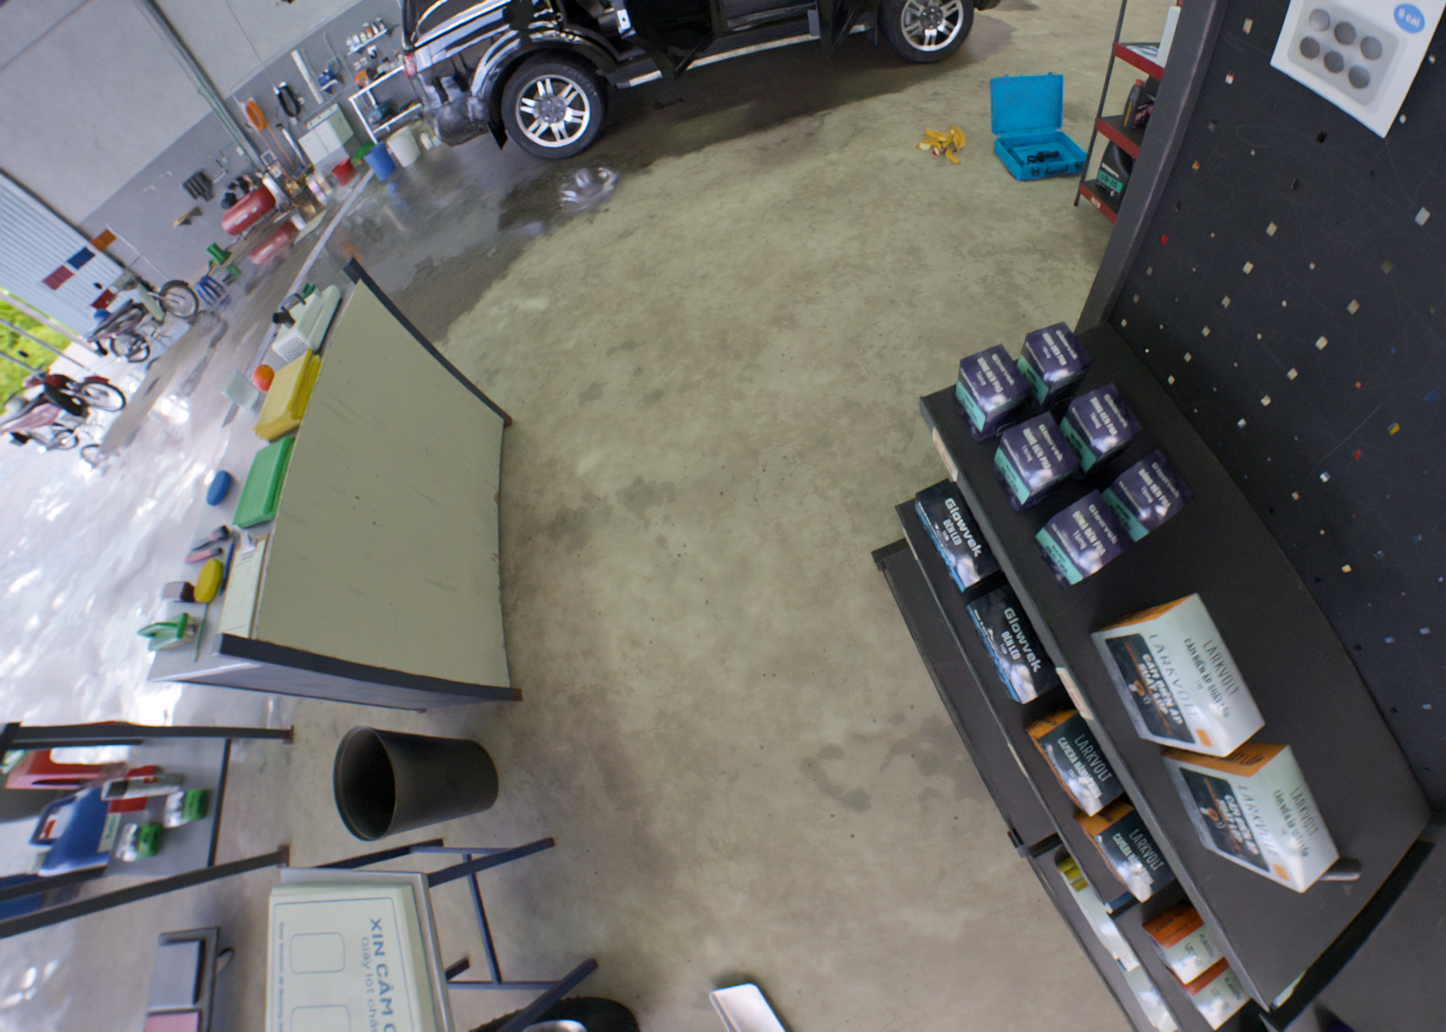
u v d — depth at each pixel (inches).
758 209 91.18
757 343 69.91
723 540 50.99
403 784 15.79
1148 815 10.53
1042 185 96.07
